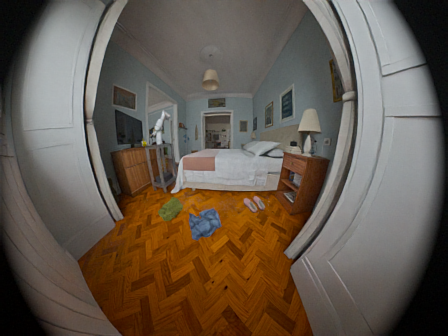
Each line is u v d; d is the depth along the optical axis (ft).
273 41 2.691
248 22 1.956
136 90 3.777
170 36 2.527
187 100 11.789
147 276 0.885
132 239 1.514
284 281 0.836
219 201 3.784
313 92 1.999
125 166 2.948
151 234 1.885
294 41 1.712
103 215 1.289
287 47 2.334
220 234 2.222
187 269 1.263
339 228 0.419
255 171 3.832
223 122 25.977
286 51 2.550
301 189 2.191
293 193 3.172
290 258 1.219
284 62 3.096
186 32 2.546
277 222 2.368
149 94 8.385
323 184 2.024
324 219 0.773
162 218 2.480
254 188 4.157
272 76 4.874
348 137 0.464
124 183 3.188
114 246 1.073
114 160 2.897
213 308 0.636
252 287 0.915
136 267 0.943
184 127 11.855
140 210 2.683
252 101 10.942
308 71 1.844
